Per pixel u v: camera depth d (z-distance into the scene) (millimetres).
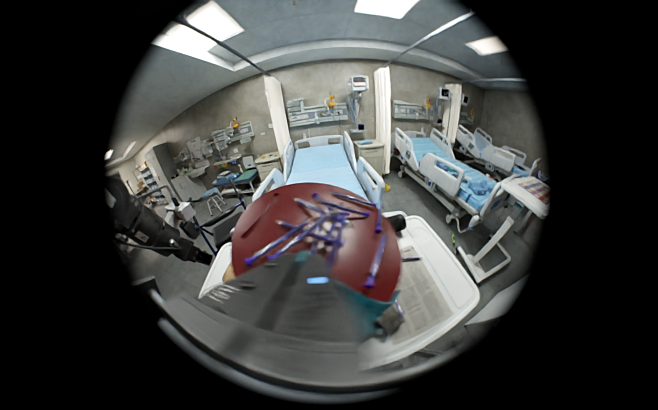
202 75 985
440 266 256
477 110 1972
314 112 2111
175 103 1211
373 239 182
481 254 572
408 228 415
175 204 131
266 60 1329
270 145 2410
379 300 103
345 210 209
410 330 144
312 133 2355
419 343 110
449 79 1704
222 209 2137
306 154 2040
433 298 189
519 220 689
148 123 1078
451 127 1994
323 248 158
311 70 1775
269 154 2349
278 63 1532
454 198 1037
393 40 1144
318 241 158
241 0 312
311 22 824
